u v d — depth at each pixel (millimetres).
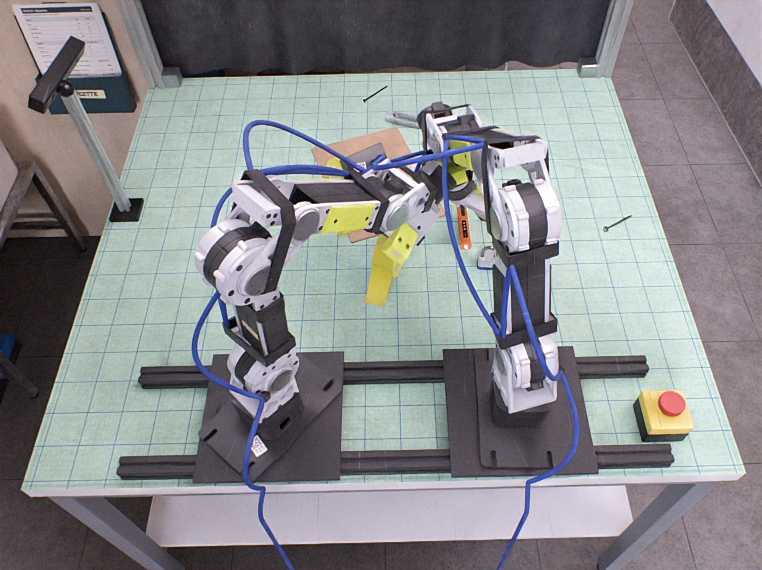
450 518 1525
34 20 1656
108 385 1142
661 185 2468
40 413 1949
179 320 1220
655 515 1281
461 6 1522
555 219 800
